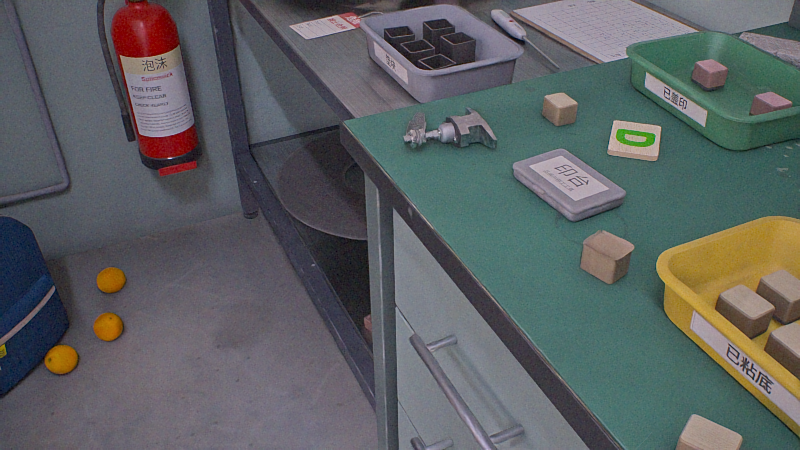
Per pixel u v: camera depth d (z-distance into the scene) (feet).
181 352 5.705
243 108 6.645
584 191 2.269
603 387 1.707
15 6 5.451
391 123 2.740
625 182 2.398
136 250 6.743
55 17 5.603
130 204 6.681
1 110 5.794
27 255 5.370
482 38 3.673
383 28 3.799
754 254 2.004
